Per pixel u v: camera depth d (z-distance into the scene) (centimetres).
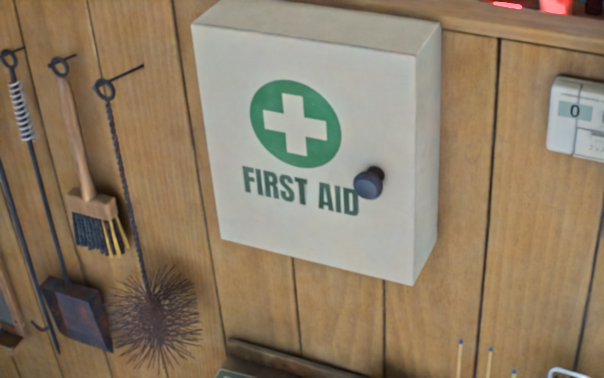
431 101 96.5
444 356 122.9
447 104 100.0
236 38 95.8
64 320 154.8
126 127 124.2
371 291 121.8
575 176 97.9
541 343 113.9
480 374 121.9
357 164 98.4
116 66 118.4
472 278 112.8
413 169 95.5
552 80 92.6
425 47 90.4
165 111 119.2
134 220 121.7
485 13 92.8
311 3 99.6
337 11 97.6
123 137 125.6
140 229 135.4
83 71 121.8
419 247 104.2
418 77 90.1
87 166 127.1
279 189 105.6
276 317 133.4
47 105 129.0
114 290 147.6
